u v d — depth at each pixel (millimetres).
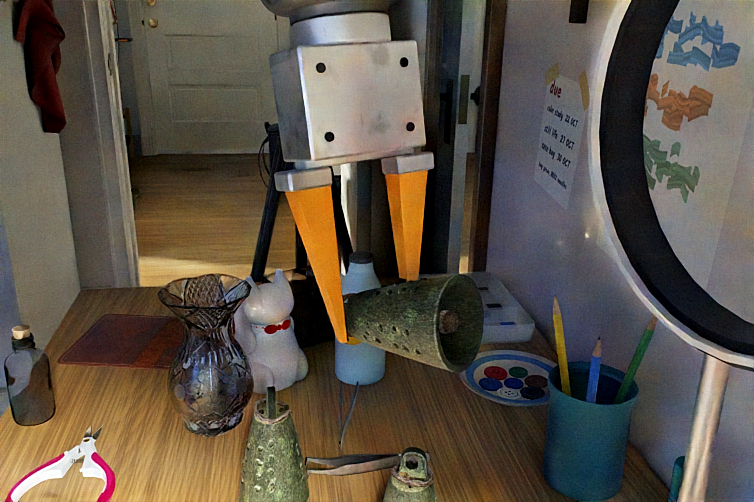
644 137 717
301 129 434
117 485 646
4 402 2078
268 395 591
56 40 2135
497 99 1148
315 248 452
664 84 680
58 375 826
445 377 837
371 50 443
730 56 585
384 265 2405
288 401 781
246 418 749
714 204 608
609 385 664
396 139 460
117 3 5034
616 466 631
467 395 800
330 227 456
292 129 444
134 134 5346
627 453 707
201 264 3270
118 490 640
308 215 446
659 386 709
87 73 2371
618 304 784
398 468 526
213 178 4791
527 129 1037
